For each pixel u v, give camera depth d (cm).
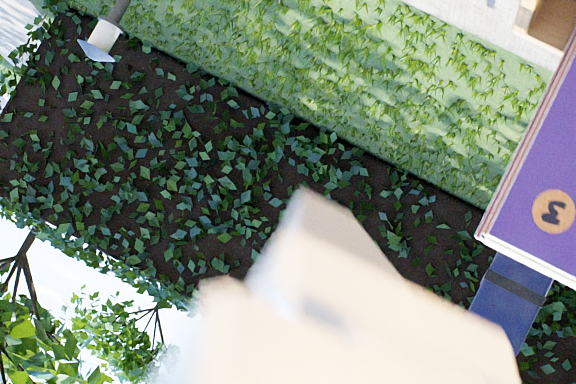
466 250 585.5
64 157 618.5
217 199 597.6
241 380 7.5
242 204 601.3
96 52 375.2
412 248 591.2
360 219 593.3
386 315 9.7
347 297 9.6
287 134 602.9
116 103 621.9
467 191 567.6
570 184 65.1
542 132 65.4
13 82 628.6
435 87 420.3
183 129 613.8
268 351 7.9
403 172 600.3
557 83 65.8
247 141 601.6
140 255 602.6
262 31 471.4
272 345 8.0
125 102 621.6
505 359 10.2
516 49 346.7
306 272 9.6
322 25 419.4
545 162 65.3
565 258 65.0
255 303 8.3
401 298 10.1
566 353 573.1
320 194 601.4
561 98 65.3
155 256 602.9
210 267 598.8
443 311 10.4
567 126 65.2
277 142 604.5
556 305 570.5
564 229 65.0
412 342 9.6
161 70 618.8
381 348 9.0
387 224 594.9
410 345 9.3
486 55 361.7
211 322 8.0
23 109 626.3
